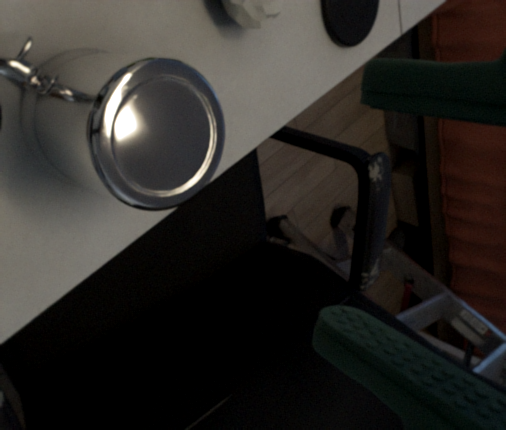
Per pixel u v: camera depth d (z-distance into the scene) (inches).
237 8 14.42
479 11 54.50
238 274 31.72
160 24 14.09
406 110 4.21
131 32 13.52
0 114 8.23
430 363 4.43
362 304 29.19
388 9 22.07
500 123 3.62
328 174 72.20
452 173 70.80
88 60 10.98
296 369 24.75
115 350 25.77
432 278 64.86
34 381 24.10
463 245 78.82
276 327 27.05
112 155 9.69
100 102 9.30
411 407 4.11
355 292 30.25
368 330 4.97
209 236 31.14
